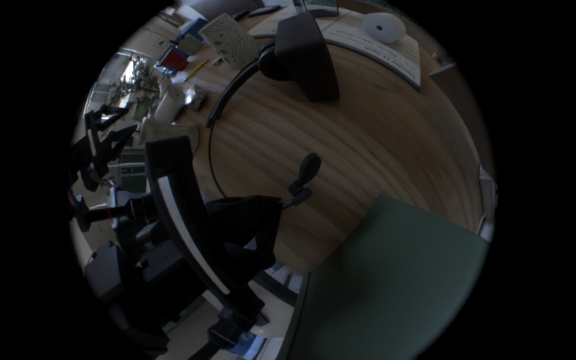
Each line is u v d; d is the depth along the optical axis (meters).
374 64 0.083
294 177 0.143
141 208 0.295
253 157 0.156
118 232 0.373
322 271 0.123
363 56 0.085
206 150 0.182
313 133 0.131
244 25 0.124
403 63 0.053
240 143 0.160
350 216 0.129
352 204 0.127
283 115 0.138
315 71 0.069
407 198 0.102
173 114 0.184
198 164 0.191
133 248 0.580
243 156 0.160
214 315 1.180
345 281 0.077
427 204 0.089
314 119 0.128
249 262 0.077
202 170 0.189
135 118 0.925
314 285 0.112
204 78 0.175
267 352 0.474
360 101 0.107
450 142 0.055
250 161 0.158
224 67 0.156
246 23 0.121
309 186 0.139
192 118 0.190
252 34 0.117
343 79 0.107
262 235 0.098
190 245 0.321
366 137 0.112
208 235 0.056
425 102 0.065
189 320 0.816
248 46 0.105
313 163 0.087
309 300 0.094
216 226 0.061
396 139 0.099
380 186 0.114
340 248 0.127
